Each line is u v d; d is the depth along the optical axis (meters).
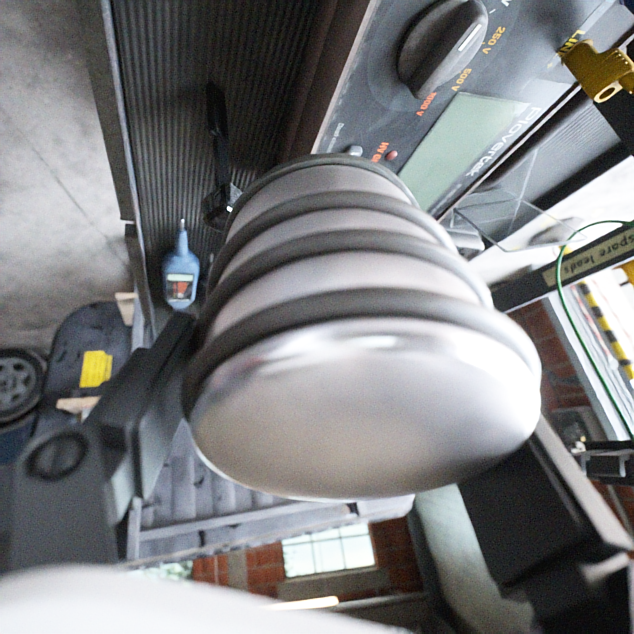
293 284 0.063
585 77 0.171
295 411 0.058
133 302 1.598
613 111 0.258
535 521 0.069
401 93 0.189
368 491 0.082
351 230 0.066
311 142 0.214
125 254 1.867
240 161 0.303
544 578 0.066
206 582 5.475
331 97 0.185
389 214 0.082
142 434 0.062
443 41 0.158
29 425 2.784
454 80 0.185
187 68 0.225
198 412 0.065
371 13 0.150
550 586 0.065
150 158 0.289
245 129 0.273
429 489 0.086
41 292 2.154
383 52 0.167
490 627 3.975
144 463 0.068
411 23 0.157
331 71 0.181
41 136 1.154
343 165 0.104
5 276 1.935
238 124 0.268
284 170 0.105
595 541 0.059
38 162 1.249
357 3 0.152
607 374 2.286
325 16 0.187
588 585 0.058
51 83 1.000
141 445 0.063
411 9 0.152
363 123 0.204
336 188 0.089
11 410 2.816
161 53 0.215
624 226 0.328
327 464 0.070
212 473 1.569
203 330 0.085
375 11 0.151
